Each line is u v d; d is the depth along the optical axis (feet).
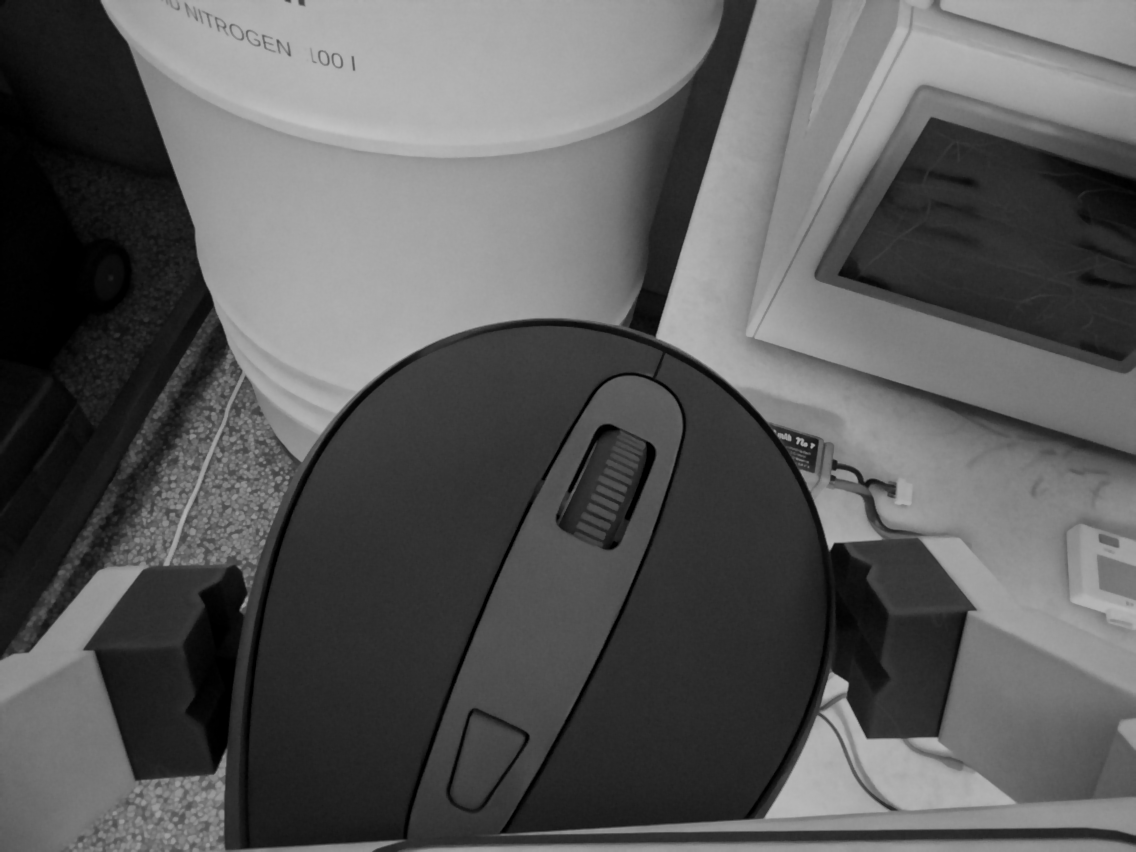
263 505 4.072
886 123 1.301
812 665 0.301
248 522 4.015
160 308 4.594
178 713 0.277
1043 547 1.666
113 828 3.271
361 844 0.169
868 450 1.731
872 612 0.295
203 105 2.056
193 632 0.275
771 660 0.293
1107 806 0.176
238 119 2.024
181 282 4.707
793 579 0.311
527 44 1.821
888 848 0.164
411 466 0.294
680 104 2.470
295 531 0.285
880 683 0.296
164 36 1.946
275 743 0.264
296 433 3.444
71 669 0.257
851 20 1.671
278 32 1.767
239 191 2.261
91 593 0.291
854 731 1.414
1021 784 0.278
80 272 4.221
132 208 4.941
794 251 1.561
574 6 1.790
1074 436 1.832
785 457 0.358
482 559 0.279
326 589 0.275
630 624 0.279
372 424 0.306
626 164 2.368
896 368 1.745
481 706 0.262
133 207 4.946
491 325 0.351
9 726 0.242
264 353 2.925
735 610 0.294
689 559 0.295
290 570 0.279
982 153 1.268
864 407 1.790
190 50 1.920
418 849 0.166
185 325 3.904
